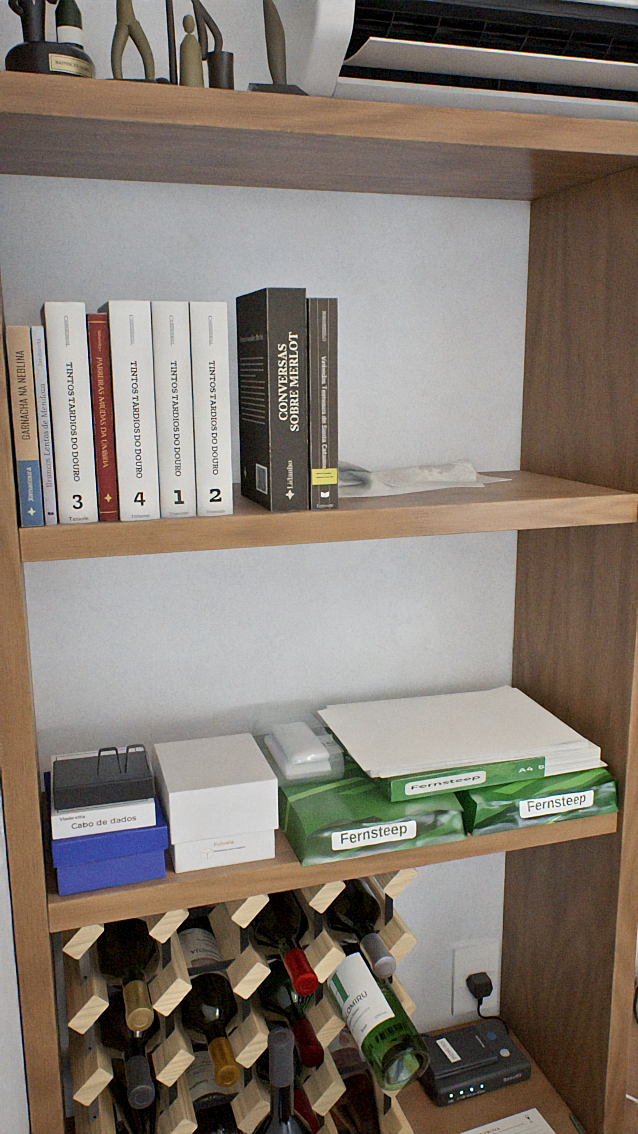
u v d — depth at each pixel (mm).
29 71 884
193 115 897
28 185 1130
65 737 1282
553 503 1104
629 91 1287
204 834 1070
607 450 1192
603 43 1222
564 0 1112
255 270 1232
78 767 1075
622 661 1194
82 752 1184
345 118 941
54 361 919
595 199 1179
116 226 1170
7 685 942
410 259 1293
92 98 868
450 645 1436
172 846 1086
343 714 1305
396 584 1387
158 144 973
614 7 1133
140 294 1195
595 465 1220
